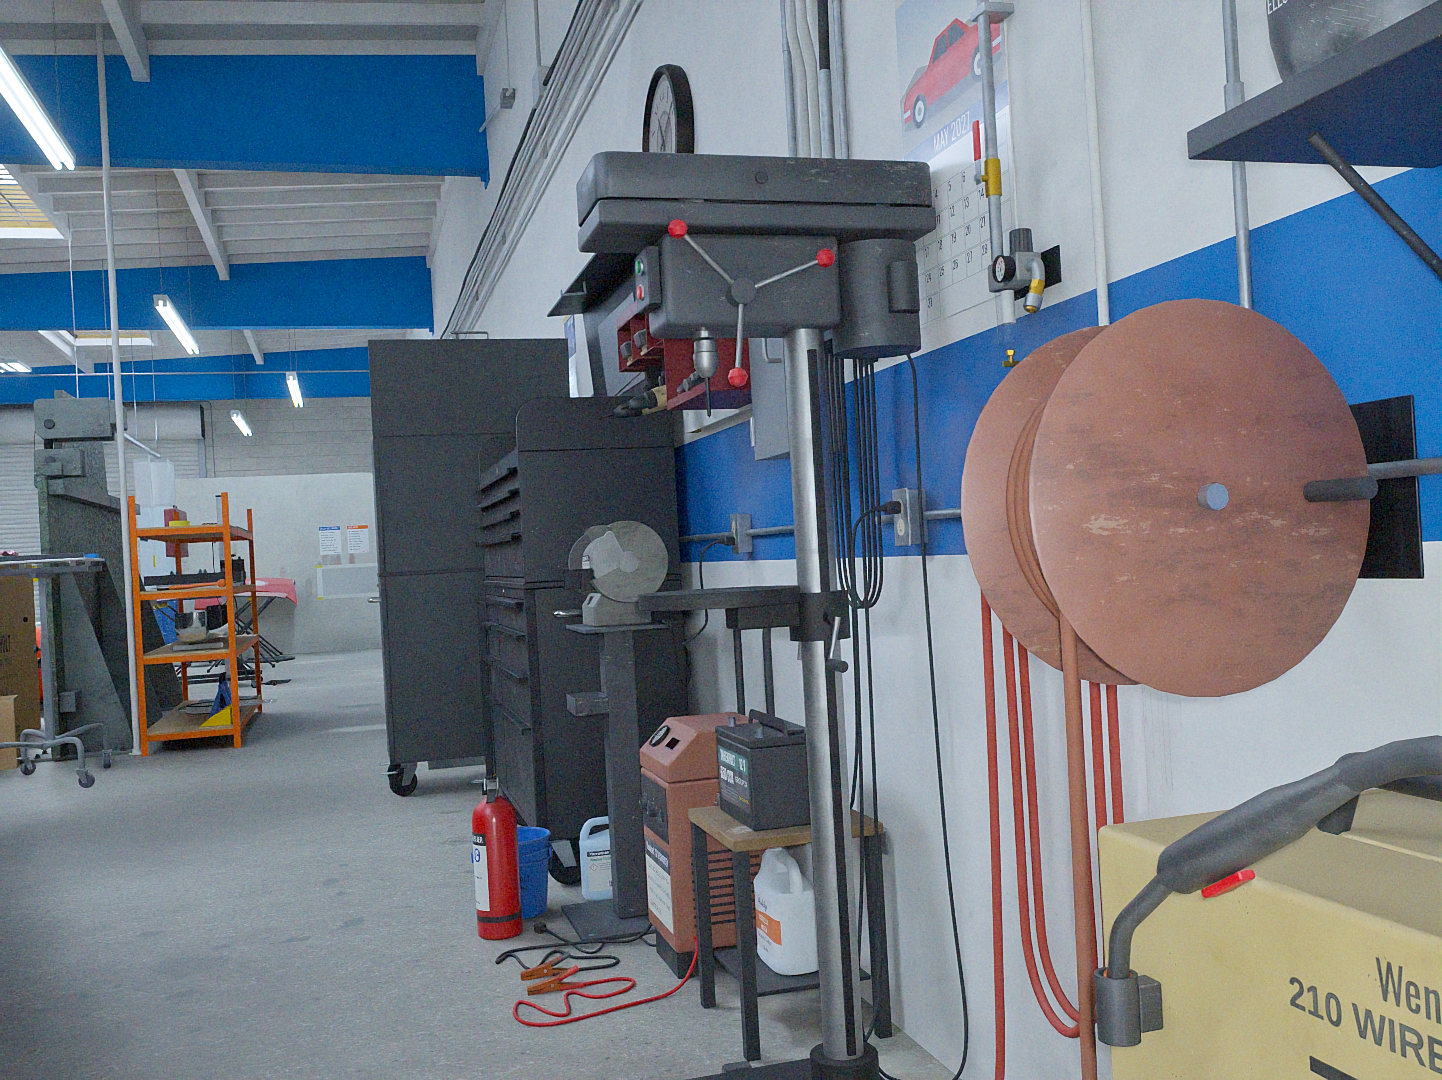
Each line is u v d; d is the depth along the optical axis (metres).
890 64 2.609
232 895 4.333
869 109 2.721
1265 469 1.355
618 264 4.527
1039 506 1.280
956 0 2.316
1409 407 1.383
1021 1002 2.286
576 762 4.148
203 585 8.127
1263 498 1.353
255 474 21.167
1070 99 1.988
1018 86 2.134
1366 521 1.390
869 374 2.793
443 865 4.596
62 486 7.957
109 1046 2.979
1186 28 1.714
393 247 14.779
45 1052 2.963
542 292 7.080
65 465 8.063
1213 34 1.663
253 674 12.969
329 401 21.519
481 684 6.019
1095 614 1.294
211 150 8.624
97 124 8.432
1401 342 1.396
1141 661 1.308
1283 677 1.600
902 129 2.560
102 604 9.412
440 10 8.452
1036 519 1.278
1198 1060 0.899
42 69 8.349
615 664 3.759
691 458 4.249
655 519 4.239
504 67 8.075
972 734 2.414
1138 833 0.974
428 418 6.053
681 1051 2.757
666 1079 2.615
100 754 8.037
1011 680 2.118
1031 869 2.227
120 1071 2.822
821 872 2.400
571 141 6.017
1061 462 1.288
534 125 6.829
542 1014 3.030
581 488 4.172
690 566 4.333
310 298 14.556
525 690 4.240
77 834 5.553
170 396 19.727
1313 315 1.519
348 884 4.395
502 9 8.026
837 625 2.333
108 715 8.174
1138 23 1.814
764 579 3.571
